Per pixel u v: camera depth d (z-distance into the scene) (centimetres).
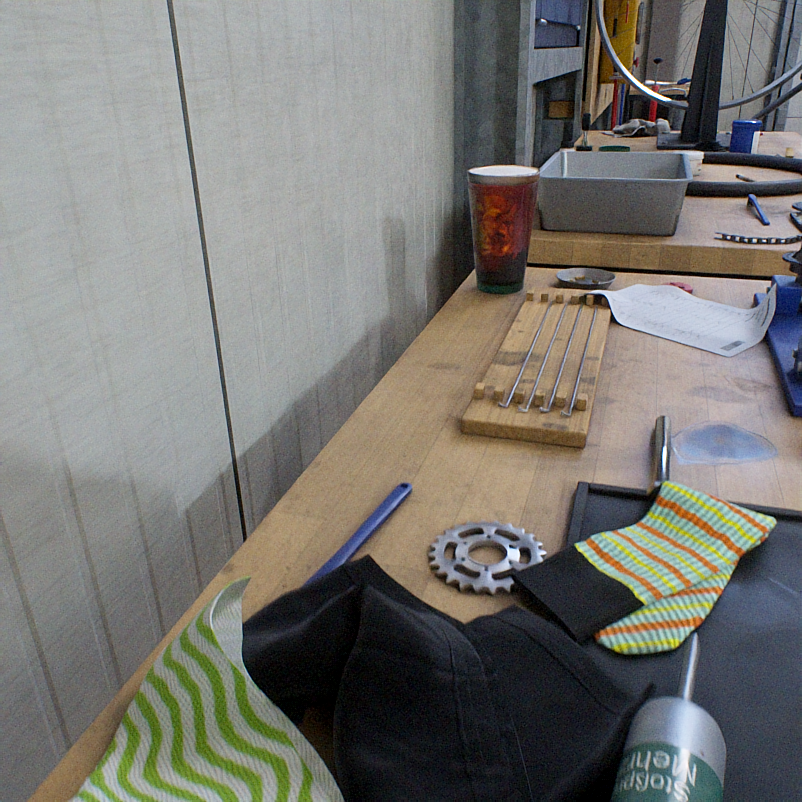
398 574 44.7
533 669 36.1
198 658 33.4
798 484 52.7
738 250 105.6
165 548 66.2
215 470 73.2
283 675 33.6
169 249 62.1
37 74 47.2
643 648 37.7
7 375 47.3
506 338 76.5
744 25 564.3
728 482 53.1
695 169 161.6
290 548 47.2
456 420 62.9
